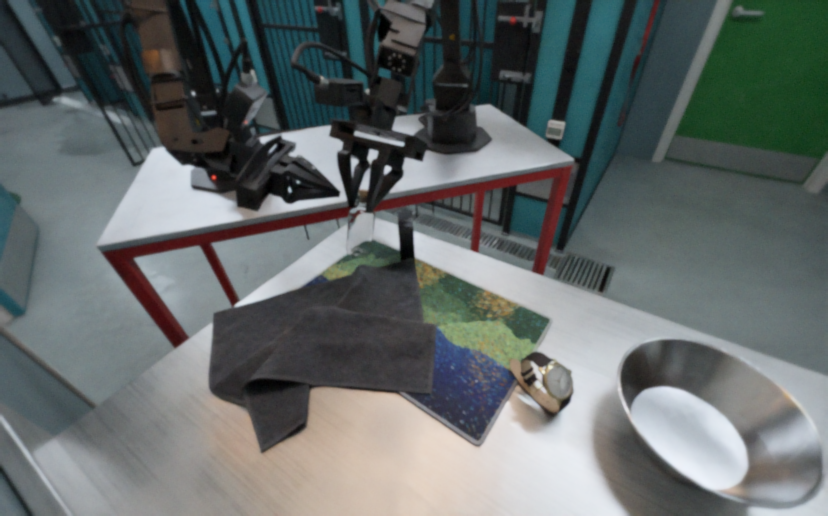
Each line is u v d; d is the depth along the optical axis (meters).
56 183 2.869
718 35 2.404
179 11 0.628
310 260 0.655
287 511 0.358
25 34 4.330
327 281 0.603
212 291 1.896
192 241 0.720
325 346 0.486
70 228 2.376
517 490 0.368
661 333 0.514
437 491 0.369
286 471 0.386
